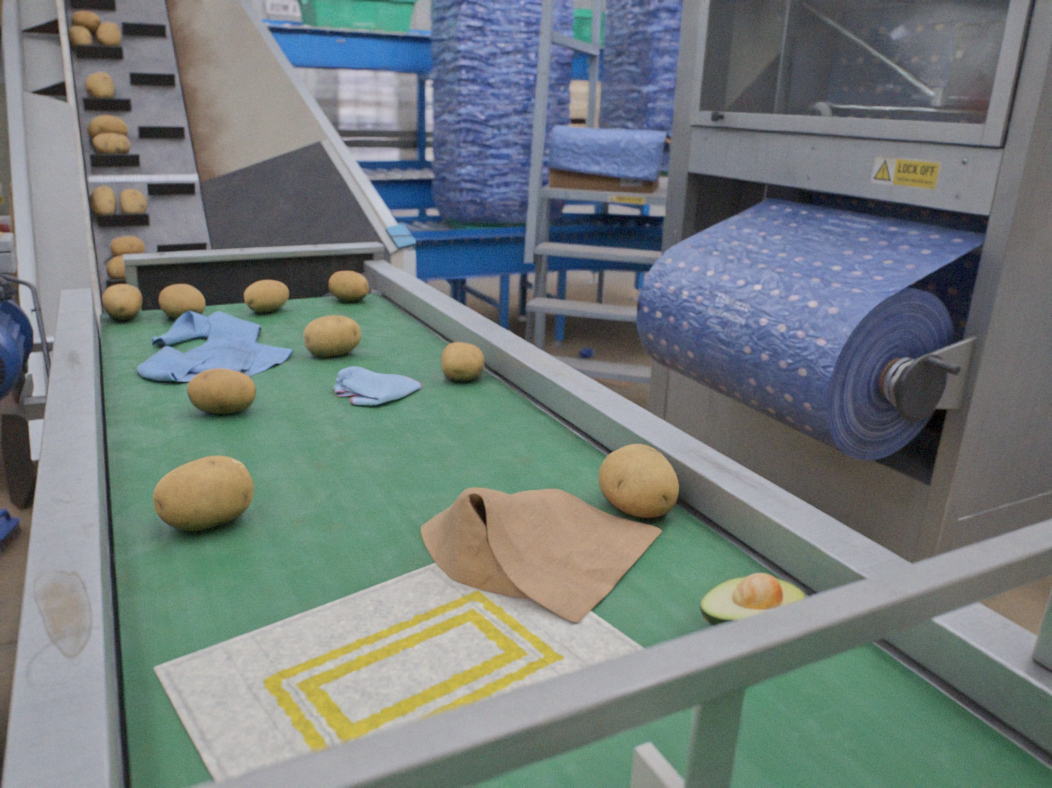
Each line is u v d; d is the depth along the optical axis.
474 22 3.815
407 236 2.450
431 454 1.046
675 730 0.596
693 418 2.962
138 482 0.943
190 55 2.785
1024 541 0.519
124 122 2.607
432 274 4.070
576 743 0.370
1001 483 2.153
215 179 2.593
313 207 2.512
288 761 0.328
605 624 0.712
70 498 0.795
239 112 2.675
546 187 3.645
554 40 3.411
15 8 2.480
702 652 0.403
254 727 0.581
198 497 0.810
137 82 2.683
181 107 2.709
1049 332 2.030
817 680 0.653
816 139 2.289
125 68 2.700
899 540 2.214
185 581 0.756
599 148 3.498
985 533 2.193
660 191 3.661
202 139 2.659
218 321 1.523
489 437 1.105
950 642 0.640
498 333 1.412
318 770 0.324
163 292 1.599
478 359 1.304
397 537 0.846
